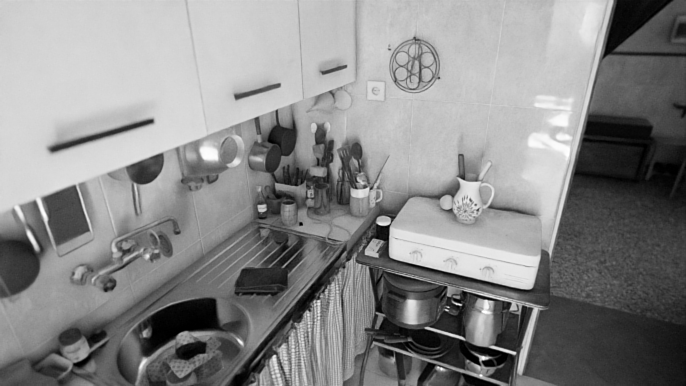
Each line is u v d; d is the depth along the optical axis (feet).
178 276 4.944
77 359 3.713
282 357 4.186
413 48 5.578
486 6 5.017
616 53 14.511
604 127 14.411
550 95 5.107
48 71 2.231
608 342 7.606
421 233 5.253
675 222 11.843
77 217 3.636
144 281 4.552
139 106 2.788
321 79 5.103
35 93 2.190
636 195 13.586
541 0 4.759
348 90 6.226
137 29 2.678
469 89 5.484
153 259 4.101
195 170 4.905
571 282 9.290
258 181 6.247
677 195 13.552
